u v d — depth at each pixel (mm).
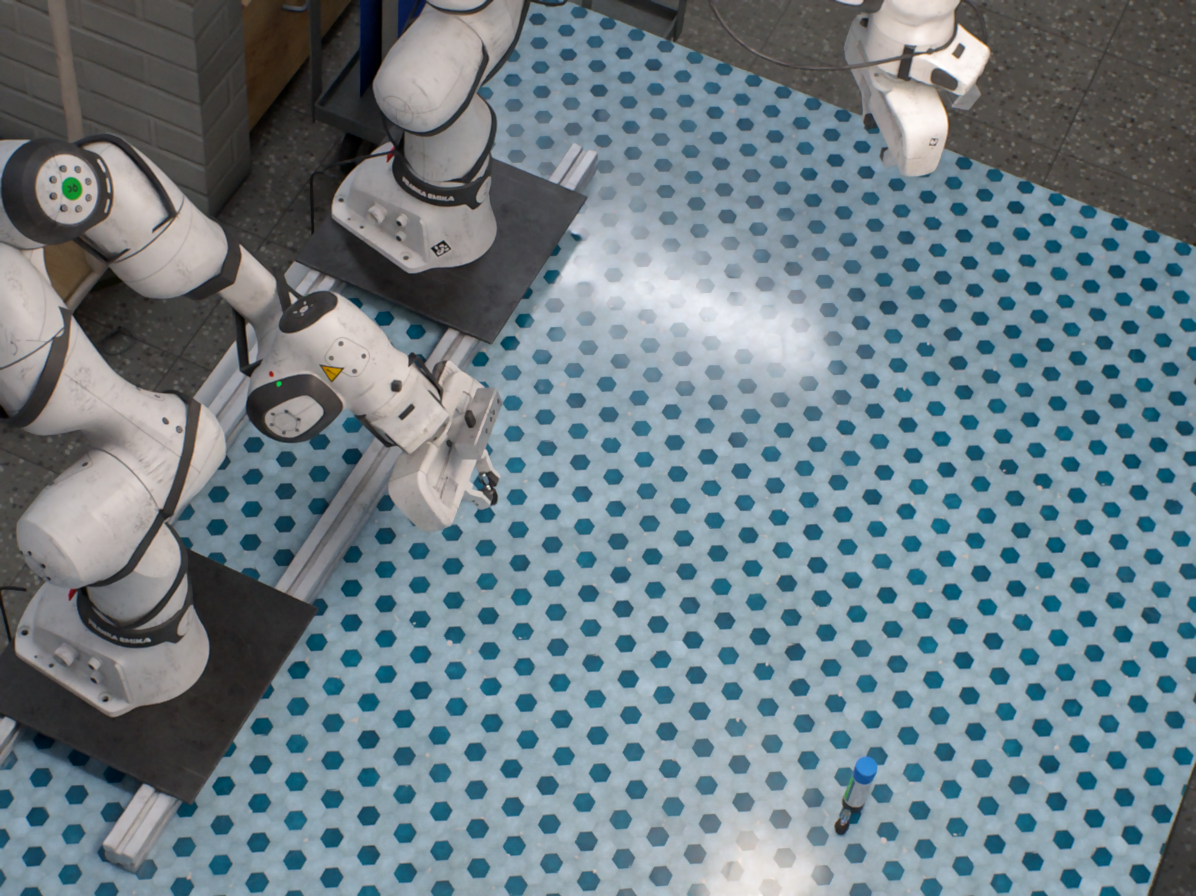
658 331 3109
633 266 3172
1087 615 2899
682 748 2746
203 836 2633
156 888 2592
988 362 3122
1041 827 2721
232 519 2883
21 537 2371
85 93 3971
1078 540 2964
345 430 2975
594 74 3378
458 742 2727
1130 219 4286
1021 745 2783
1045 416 3076
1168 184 4345
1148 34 4577
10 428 3823
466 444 2541
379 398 2531
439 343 3017
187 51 3766
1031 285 3207
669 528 2926
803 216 3249
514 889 2624
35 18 3874
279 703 2739
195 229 2433
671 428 3017
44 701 2664
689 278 3167
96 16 3799
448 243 3057
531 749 2729
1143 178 4349
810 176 3294
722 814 2699
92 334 3948
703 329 3117
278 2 4075
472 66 2805
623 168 3275
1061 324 3170
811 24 4520
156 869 2605
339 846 2638
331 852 2633
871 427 3043
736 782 2725
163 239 2406
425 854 2641
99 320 3966
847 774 2742
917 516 2966
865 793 2676
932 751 2769
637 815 2690
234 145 4064
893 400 3072
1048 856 2700
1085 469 3030
